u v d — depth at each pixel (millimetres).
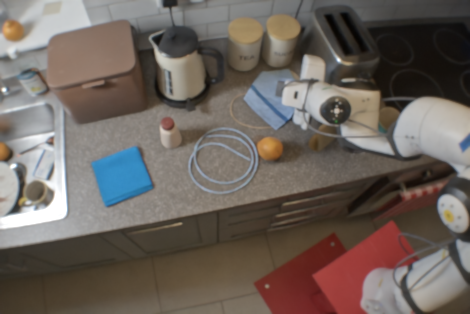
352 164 1089
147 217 991
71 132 1087
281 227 1500
